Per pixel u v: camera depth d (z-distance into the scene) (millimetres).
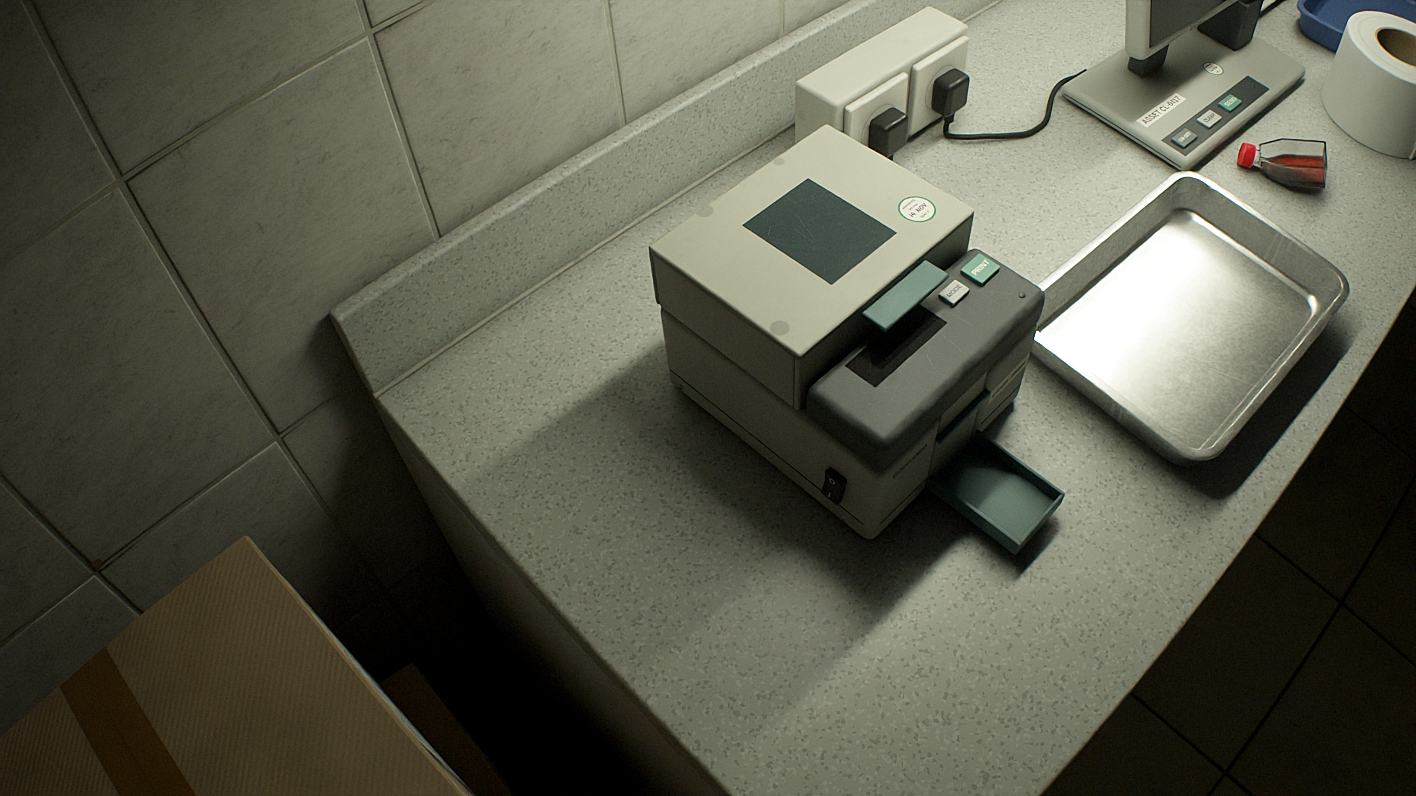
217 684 637
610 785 1517
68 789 588
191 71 586
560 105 836
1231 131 975
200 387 743
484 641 1287
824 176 742
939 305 699
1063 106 1033
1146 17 882
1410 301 1986
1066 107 1032
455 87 749
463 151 794
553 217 879
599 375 851
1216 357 817
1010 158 985
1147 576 704
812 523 753
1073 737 638
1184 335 834
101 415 686
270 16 603
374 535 1004
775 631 704
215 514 829
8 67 490
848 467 683
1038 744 637
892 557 732
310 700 629
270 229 707
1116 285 873
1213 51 1057
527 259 888
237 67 609
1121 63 1044
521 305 905
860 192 730
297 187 702
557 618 747
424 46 705
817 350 656
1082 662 669
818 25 973
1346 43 954
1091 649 674
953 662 679
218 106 616
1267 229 861
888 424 642
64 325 621
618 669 694
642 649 702
